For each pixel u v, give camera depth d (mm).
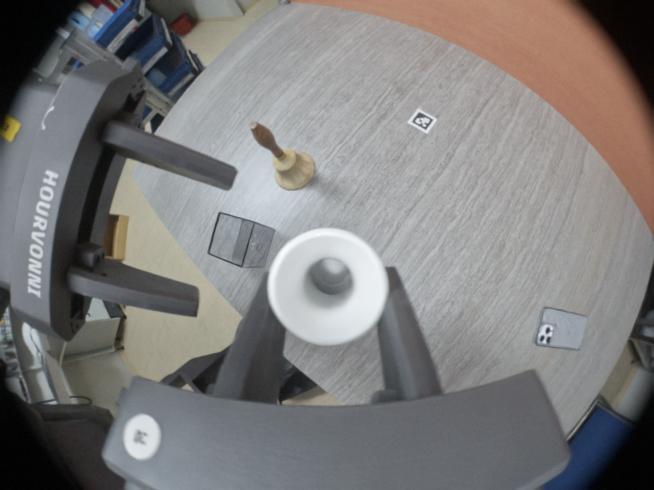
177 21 1651
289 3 490
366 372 365
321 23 449
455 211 355
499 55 313
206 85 508
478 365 324
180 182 485
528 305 313
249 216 432
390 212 378
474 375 324
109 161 68
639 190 207
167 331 1386
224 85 490
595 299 270
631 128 149
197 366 385
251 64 479
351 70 416
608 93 154
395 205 377
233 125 464
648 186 173
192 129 496
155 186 509
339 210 396
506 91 340
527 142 328
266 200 427
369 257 75
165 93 682
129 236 1563
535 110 323
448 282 350
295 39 459
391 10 376
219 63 510
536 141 323
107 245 1570
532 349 302
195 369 379
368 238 383
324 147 412
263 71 466
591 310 271
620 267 251
